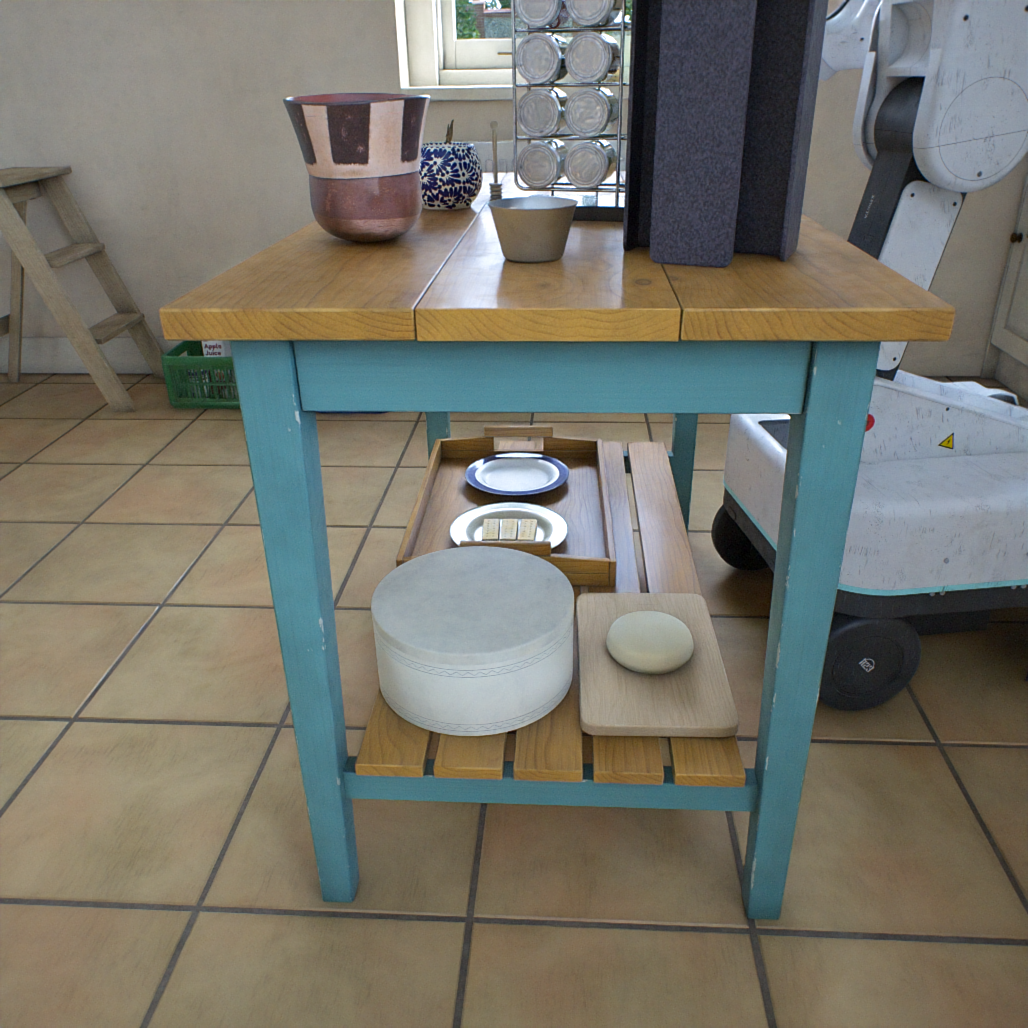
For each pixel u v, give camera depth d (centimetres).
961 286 281.1
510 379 78.5
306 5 256.1
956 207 124.6
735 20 74.8
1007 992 98.0
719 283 77.8
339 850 105.8
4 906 110.2
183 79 267.1
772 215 87.6
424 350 77.7
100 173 281.0
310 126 90.5
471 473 167.5
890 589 128.4
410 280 81.0
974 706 141.8
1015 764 129.9
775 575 89.9
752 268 83.5
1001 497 125.0
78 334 263.2
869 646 135.0
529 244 85.9
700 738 103.8
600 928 106.1
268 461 82.7
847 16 149.4
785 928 105.8
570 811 123.0
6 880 113.8
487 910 108.6
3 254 294.8
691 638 114.4
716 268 83.8
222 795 126.7
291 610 90.3
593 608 126.1
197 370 269.9
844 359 75.1
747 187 87.5
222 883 112.9
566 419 262.4
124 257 292.8
